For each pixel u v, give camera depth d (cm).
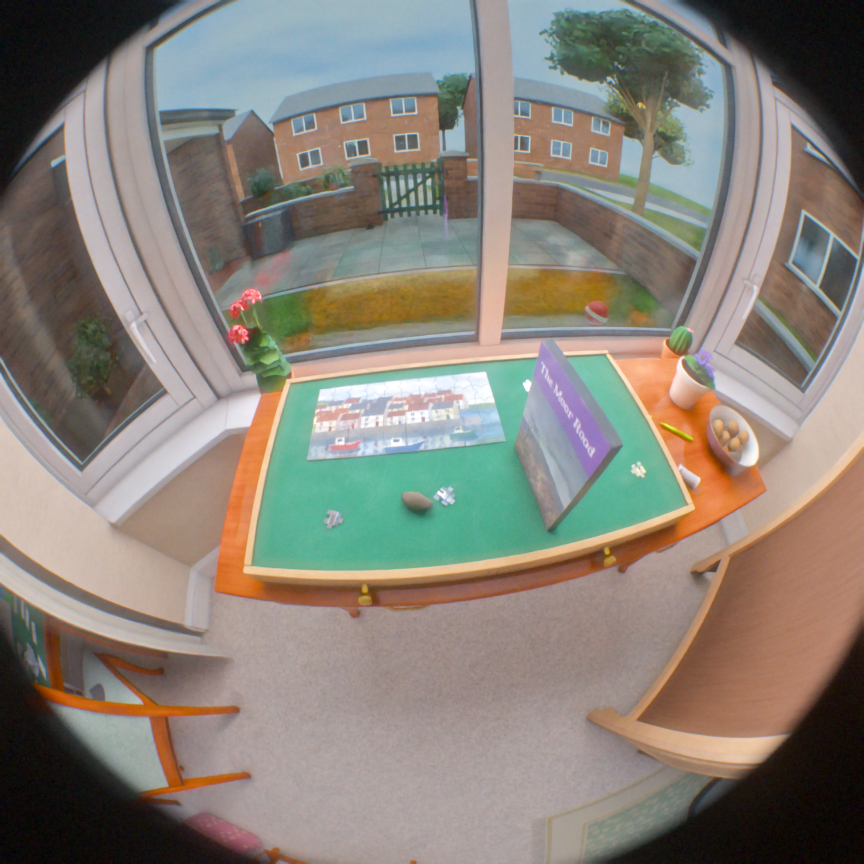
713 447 41.6
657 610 77.9
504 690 69.6
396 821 28.9
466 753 53.5
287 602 34.1
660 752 19.7
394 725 62.3
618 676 64.7
